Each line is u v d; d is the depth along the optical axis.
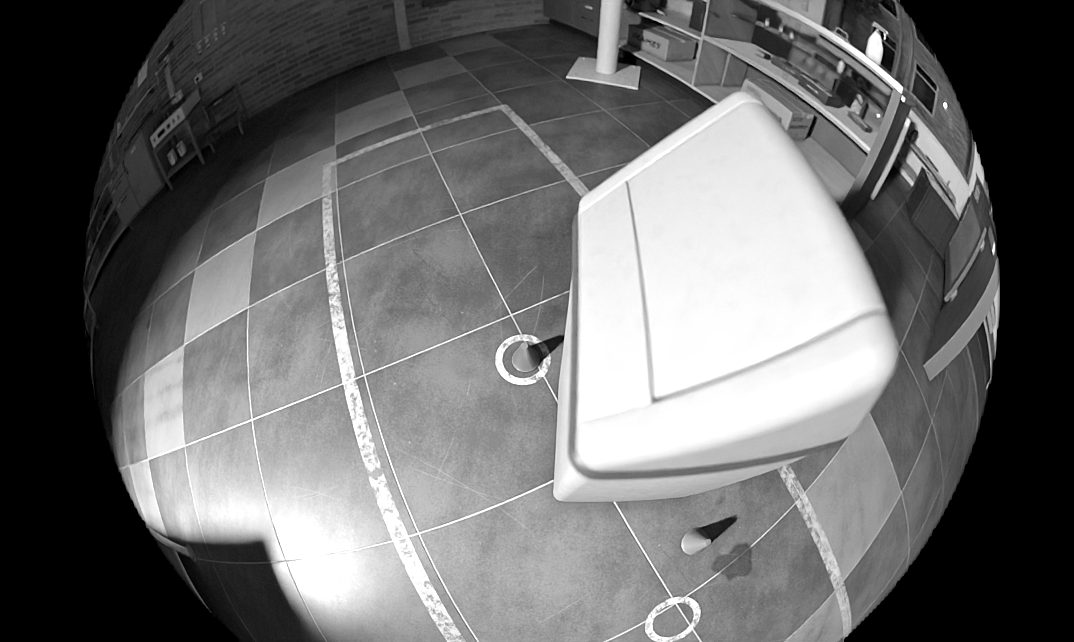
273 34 1.896
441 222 1.379
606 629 0.606
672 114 1.940
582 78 2.172
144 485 0.515
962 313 0.684
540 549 0.754
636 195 0.394
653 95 2.088
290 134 1.958
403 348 1.075
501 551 0.748
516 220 1.382
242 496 0.724
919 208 1.461
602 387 0.317
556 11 2.864
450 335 1.104
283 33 1.961
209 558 0.505
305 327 1.105
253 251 1.323
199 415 0.853
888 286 1.227
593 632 0.603
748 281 0.245
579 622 0.624
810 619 0.460
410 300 1.175
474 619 0.625
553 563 0.731
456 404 0.980
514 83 2.134
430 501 0.818
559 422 0.769
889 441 0.794
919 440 0.742
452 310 1.155
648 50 2.319
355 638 0.522
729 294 0.254
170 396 0.862
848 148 1.529
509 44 2.691
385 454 0.884
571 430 0.345
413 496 0.822
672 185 0.354
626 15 2.351
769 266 0.234
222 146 2.094
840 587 0.500
